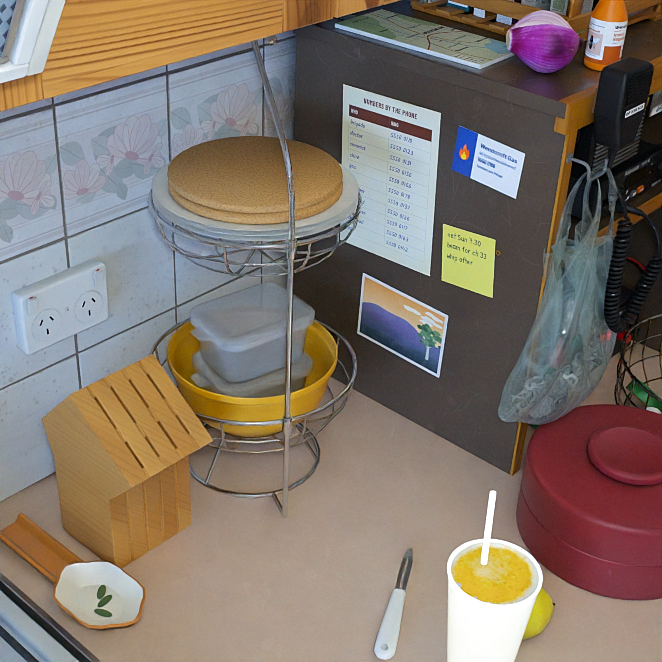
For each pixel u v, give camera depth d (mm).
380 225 1364
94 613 1144
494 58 1211
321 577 1211
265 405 1233
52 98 1125
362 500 1324
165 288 1363
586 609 1185
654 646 1143
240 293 1478
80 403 1119
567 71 1199
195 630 1137
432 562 1238
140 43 769
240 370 1401
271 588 1193
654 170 1371
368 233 1384
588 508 1169
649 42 1309
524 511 1257
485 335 1315
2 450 1260
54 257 1208
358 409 1483
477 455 1402
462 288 1312
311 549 1248
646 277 1272
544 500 1203
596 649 1137
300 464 1378
